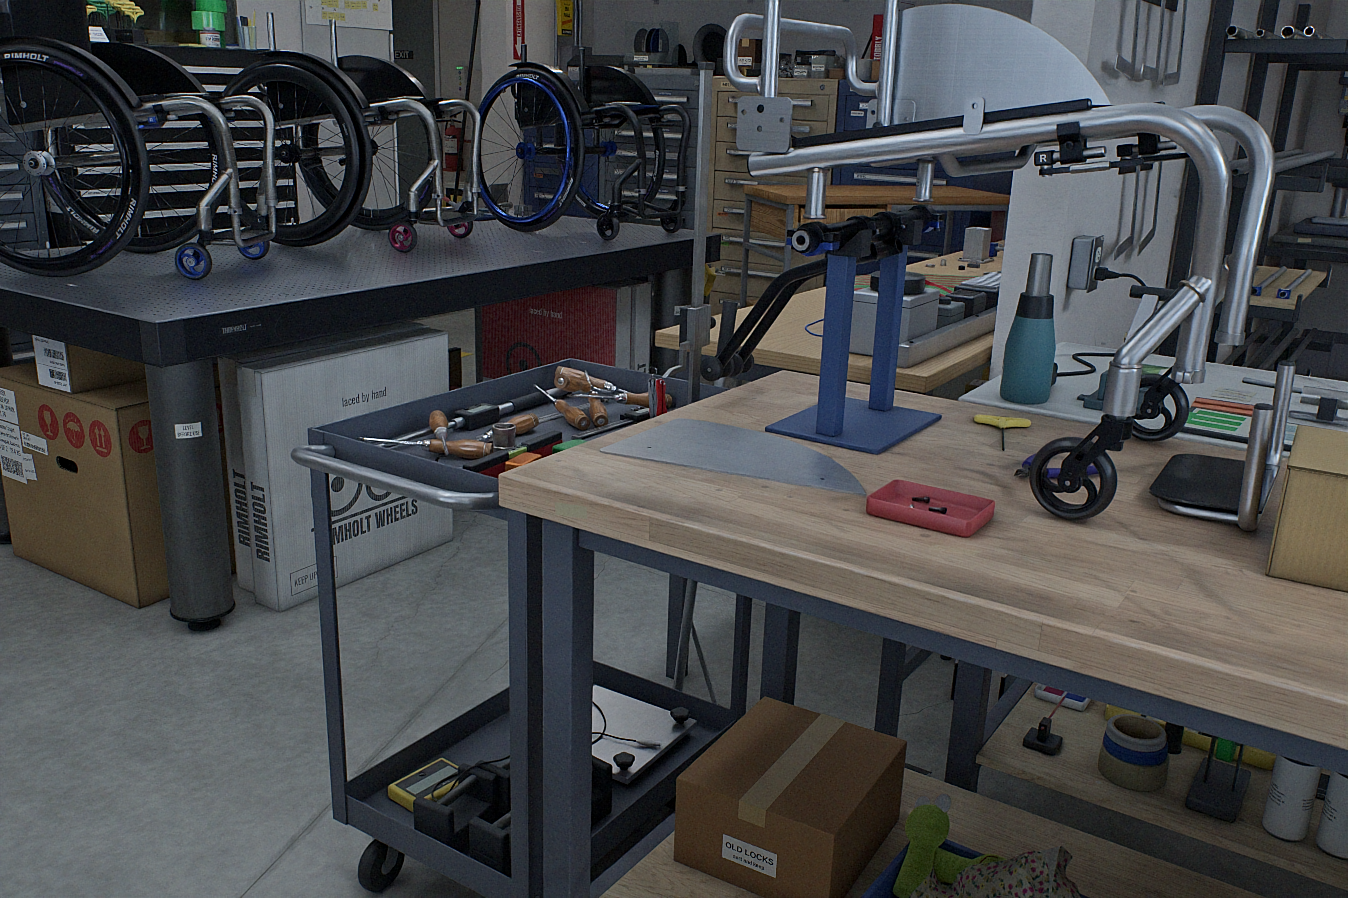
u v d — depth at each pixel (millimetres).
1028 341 1872
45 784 2333
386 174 6241
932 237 5751
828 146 1455
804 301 3002
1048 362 1883
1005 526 1354
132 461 3003
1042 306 1861
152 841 2171
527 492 1457
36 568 3337
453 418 2082
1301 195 5460
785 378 2019
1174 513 1415
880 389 1793
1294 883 2159
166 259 3467
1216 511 1384
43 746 2463
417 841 1916
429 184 4148
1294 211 5492
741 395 1897
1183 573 1235
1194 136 1224
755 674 2866
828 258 1593
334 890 2056
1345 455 1235
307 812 2272
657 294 4530
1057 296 2424
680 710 2306
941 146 1371
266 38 5486
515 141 7046
